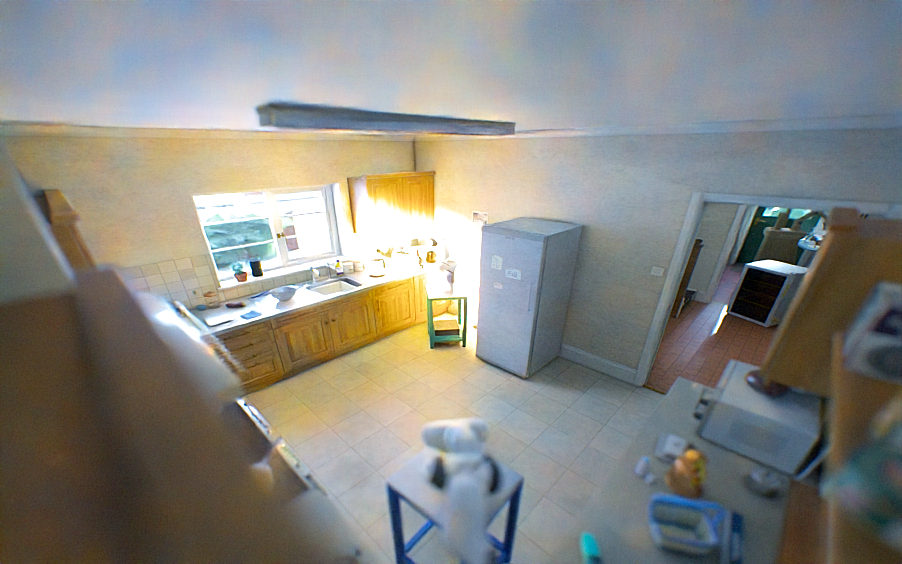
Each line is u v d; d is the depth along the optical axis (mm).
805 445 1443
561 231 2899
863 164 1980
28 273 942
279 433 2809
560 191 3211
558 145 3080
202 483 263
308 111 1396
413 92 1036
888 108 1538
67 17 443
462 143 3750
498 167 3557
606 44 571
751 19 464
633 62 691
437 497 1455
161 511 243
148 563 248
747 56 651
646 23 476
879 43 574
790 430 1460
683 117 1925
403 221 4081
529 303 3054
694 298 5237
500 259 3099
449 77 824
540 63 695
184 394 360
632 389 3299
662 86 960
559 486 2354
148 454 289
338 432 2816
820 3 414
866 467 620
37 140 2244
